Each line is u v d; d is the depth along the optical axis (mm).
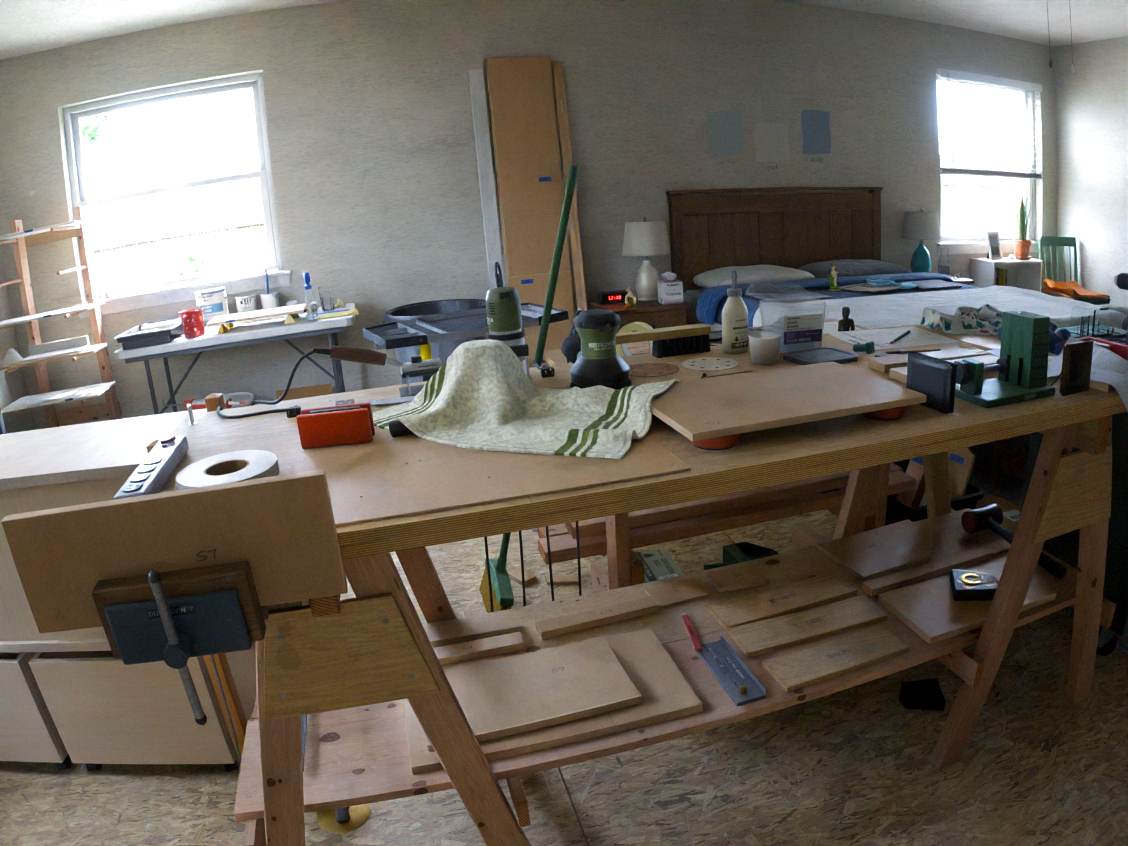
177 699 1541
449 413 1295
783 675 1403
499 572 2275
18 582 1425
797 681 1380
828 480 2229
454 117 3996
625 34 4084
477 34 3887
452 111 3983
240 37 3565
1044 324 1223
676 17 4122
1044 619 1976
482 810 1189
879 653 1431
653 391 1285
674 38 4158
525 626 1673
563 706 1335
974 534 1892
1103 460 1343
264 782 1072
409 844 1441
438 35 3837
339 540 924
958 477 2366
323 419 1241
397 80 3858
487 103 4017
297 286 4045
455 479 1059
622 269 4494
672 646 1557
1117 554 1644
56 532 790
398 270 4165
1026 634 1923
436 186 4084
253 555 863
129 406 3970
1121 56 4241
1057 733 1520
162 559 835
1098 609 1507
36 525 781
